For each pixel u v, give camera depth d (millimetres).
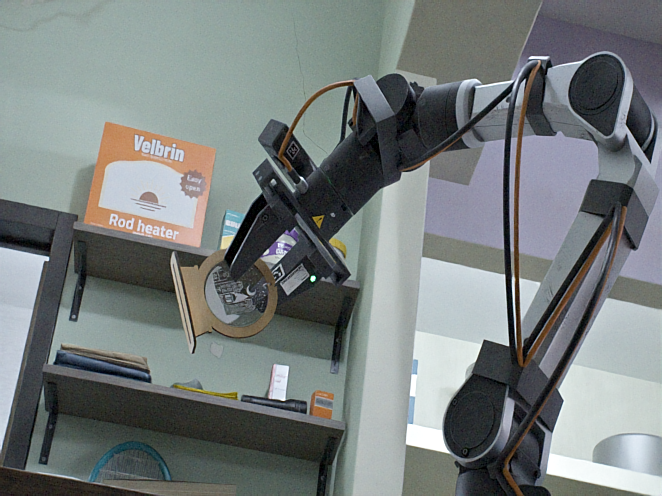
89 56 3896
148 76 3906
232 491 1446
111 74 3886
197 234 3556
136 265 3554
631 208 1229
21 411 3439
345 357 3673
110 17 3961
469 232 3902
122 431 3477
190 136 3854
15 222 3642
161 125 3850
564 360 1107
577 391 6034
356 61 4064
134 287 3639
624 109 1253
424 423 5834
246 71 3976
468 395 1204
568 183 4034
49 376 3296
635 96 1276
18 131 3759
